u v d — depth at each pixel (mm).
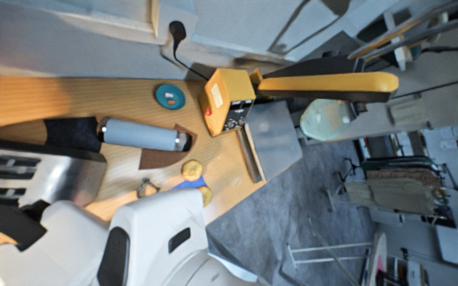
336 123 1367
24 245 102
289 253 1909
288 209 2058
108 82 451
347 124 1580
